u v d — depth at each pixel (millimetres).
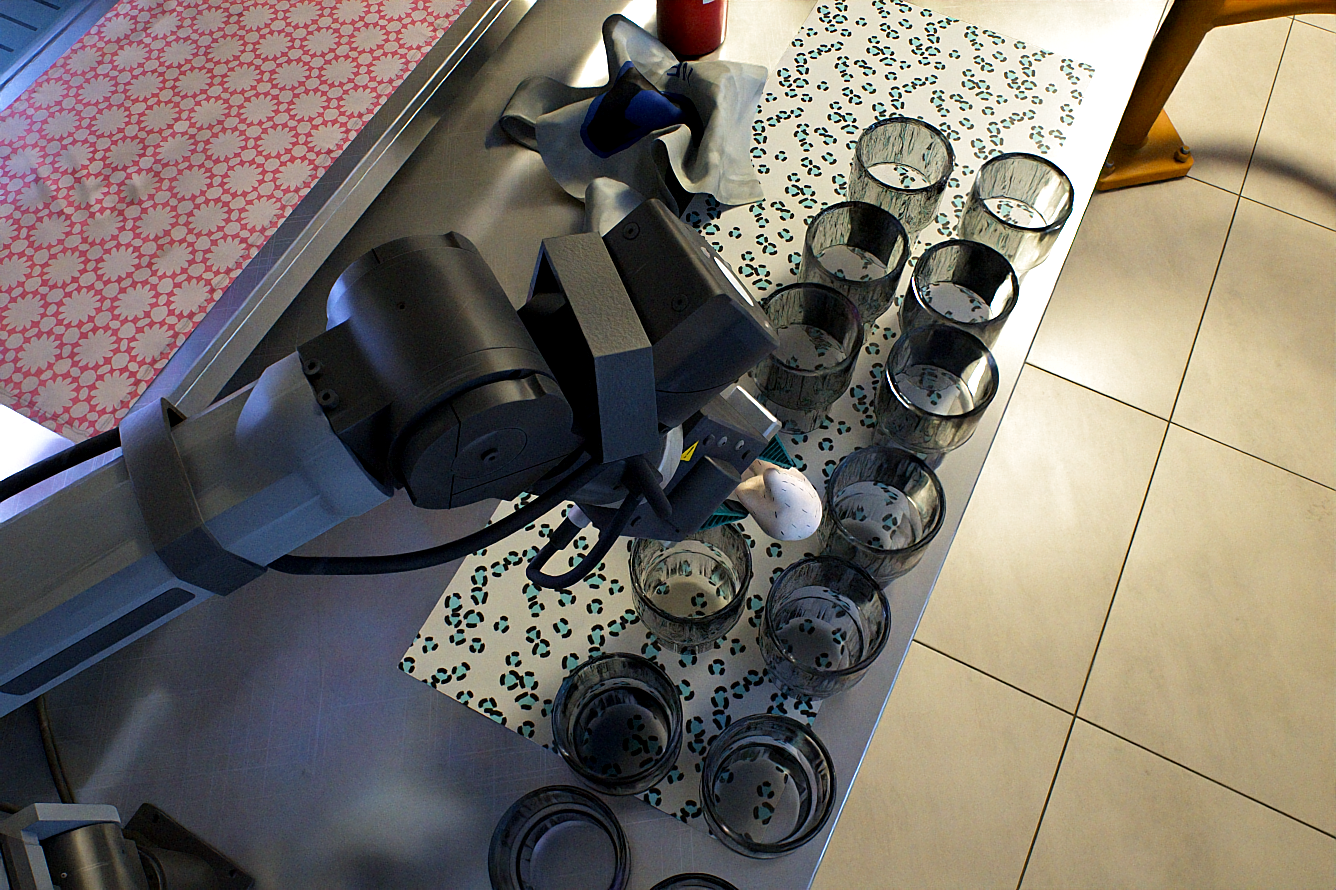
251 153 809
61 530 297
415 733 717
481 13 881
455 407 288
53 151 812
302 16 880
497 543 780
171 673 736
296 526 307
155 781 702
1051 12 1043
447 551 328
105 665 739
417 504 312
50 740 710
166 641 747
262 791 699
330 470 296
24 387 713
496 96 990
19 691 301
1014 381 846
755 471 652
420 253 309
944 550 779
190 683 733
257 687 732
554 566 772
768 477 597
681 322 330
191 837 680
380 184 843
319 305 881
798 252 904
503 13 906
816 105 983
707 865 678
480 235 914
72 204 787
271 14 881
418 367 291
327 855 681
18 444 693
